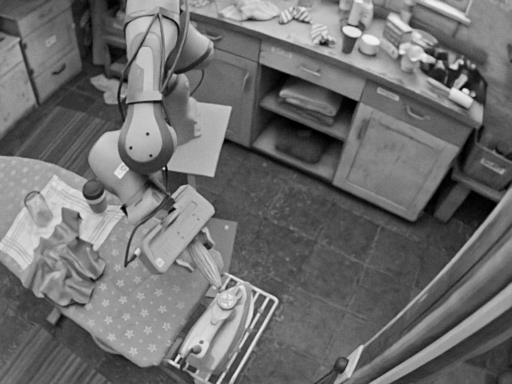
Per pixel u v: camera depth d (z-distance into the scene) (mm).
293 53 1790
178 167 1301
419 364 501
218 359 862
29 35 2244
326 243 2170
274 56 1852
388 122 1806
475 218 2353
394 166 1982
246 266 2053
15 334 1686
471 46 1834
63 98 2726
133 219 736
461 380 1715
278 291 1982
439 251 2187
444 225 2299
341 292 2000
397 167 1976
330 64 1739
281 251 2120
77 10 2728
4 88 2242
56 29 2455
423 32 1814
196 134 1382
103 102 2716
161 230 790
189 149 1351
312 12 1925
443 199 2219
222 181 2367
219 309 858
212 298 1933
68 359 1657
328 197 2358
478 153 1863
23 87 2404
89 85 2826
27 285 944
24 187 1168
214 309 858
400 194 2093
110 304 976
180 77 1202
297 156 2338
